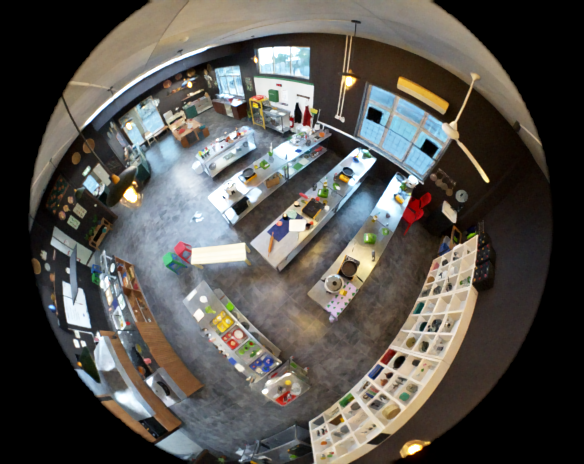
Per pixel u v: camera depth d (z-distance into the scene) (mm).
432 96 1545
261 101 4683
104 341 746
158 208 4137
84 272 2132
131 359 1289
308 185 4304
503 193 1199
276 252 2636
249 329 2531
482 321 798
